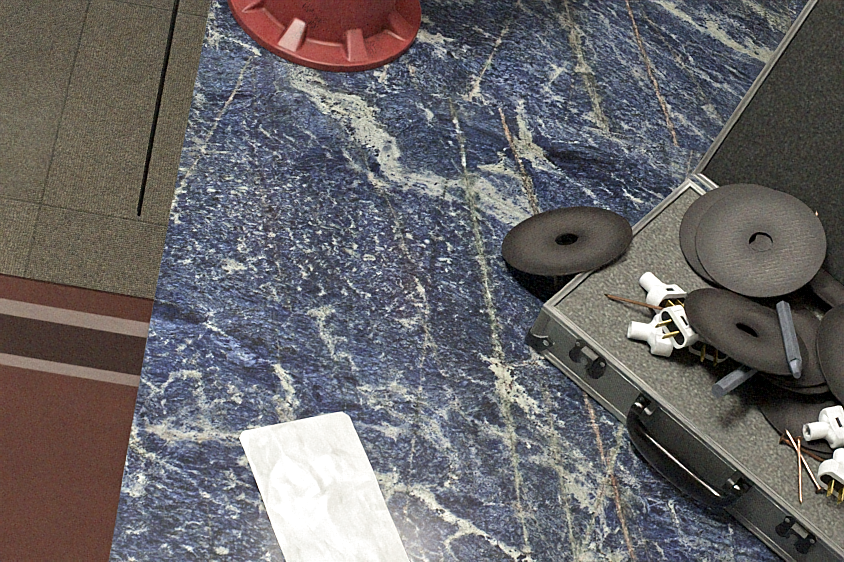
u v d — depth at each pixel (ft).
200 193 4.655
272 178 4.766
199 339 4.326
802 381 4.446
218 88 4.945
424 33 5.362
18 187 7.871
